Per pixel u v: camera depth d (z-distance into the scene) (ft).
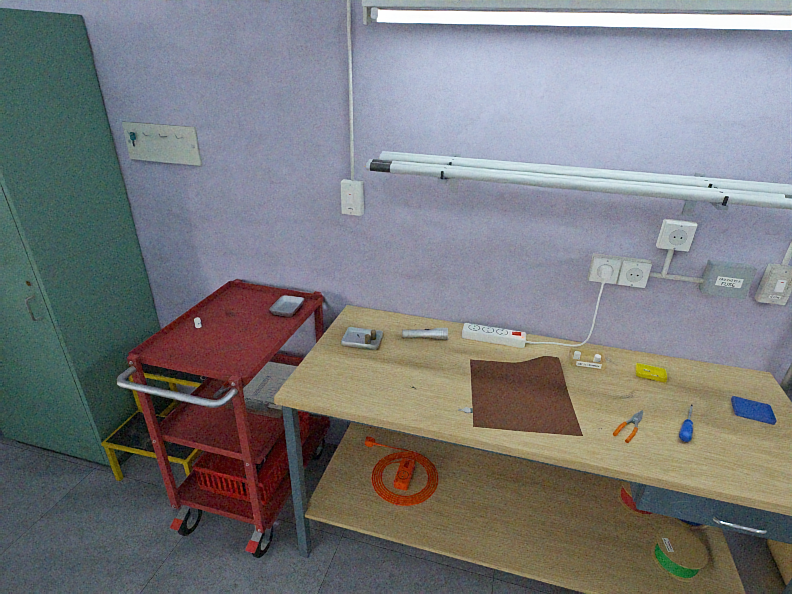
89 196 5.809
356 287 6.079
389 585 5.559
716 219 4.618
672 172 4.536
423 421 4.302
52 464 6.999
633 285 5.005
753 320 4.956
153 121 5.774
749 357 5.142
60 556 5.755
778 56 3.943
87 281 5.958
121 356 6.671
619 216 4.843
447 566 5.785
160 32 5.249
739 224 4.585
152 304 7.105
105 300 6.266
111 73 5.633
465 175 4.312
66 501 6.444
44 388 6.325
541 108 4.586
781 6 3.315
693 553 4.946
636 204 4.749
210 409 5.818
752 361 5.153
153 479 6.811
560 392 4.727
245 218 6.053
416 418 4.334
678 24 3.554
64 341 5.769
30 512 6.278
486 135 4.831
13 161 4.894
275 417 5.718
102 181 5.956
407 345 5.406
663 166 4.533
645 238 4.873
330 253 5.953
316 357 5.144
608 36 4.188
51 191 5.334
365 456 6.295
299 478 5.169
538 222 5.089
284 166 5.582
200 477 6.222
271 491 5.946
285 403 4.547
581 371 5.057
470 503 5.686
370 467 6.132
